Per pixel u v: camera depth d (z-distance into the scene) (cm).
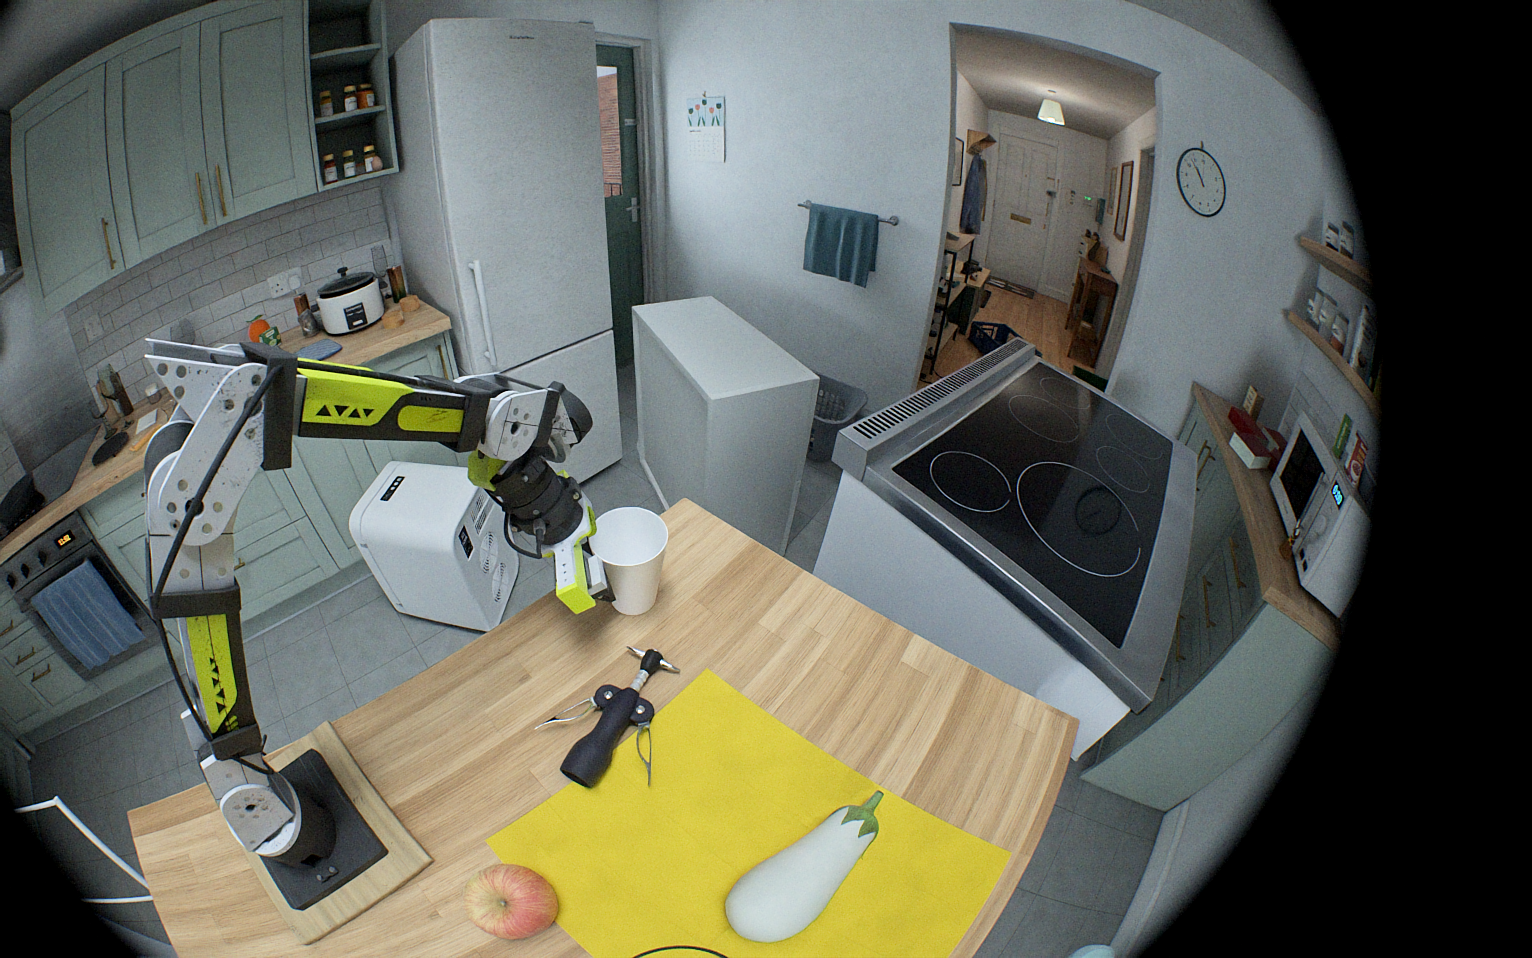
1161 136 70.9
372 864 22.7
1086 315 311.8
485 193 129.3
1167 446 62.9
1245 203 45.1
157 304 107.6
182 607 14.9
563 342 171.6
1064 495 59.0
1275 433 44.6
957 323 323.7
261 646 124.3
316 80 121.1
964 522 58.7
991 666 51.4
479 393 31.9
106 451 77.8
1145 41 54.7
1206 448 73.0
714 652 47.0
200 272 118.3
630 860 27.4
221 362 18.4
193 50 66.5
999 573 49.9
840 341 224.6
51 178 42.4
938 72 132.8
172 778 61.9
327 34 114.5
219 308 128.7
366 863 22.1
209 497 16.7
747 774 34.3
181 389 15.0
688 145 242.8
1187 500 47.4
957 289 290.6
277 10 80.7
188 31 61.3
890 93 152.9
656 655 45.1
